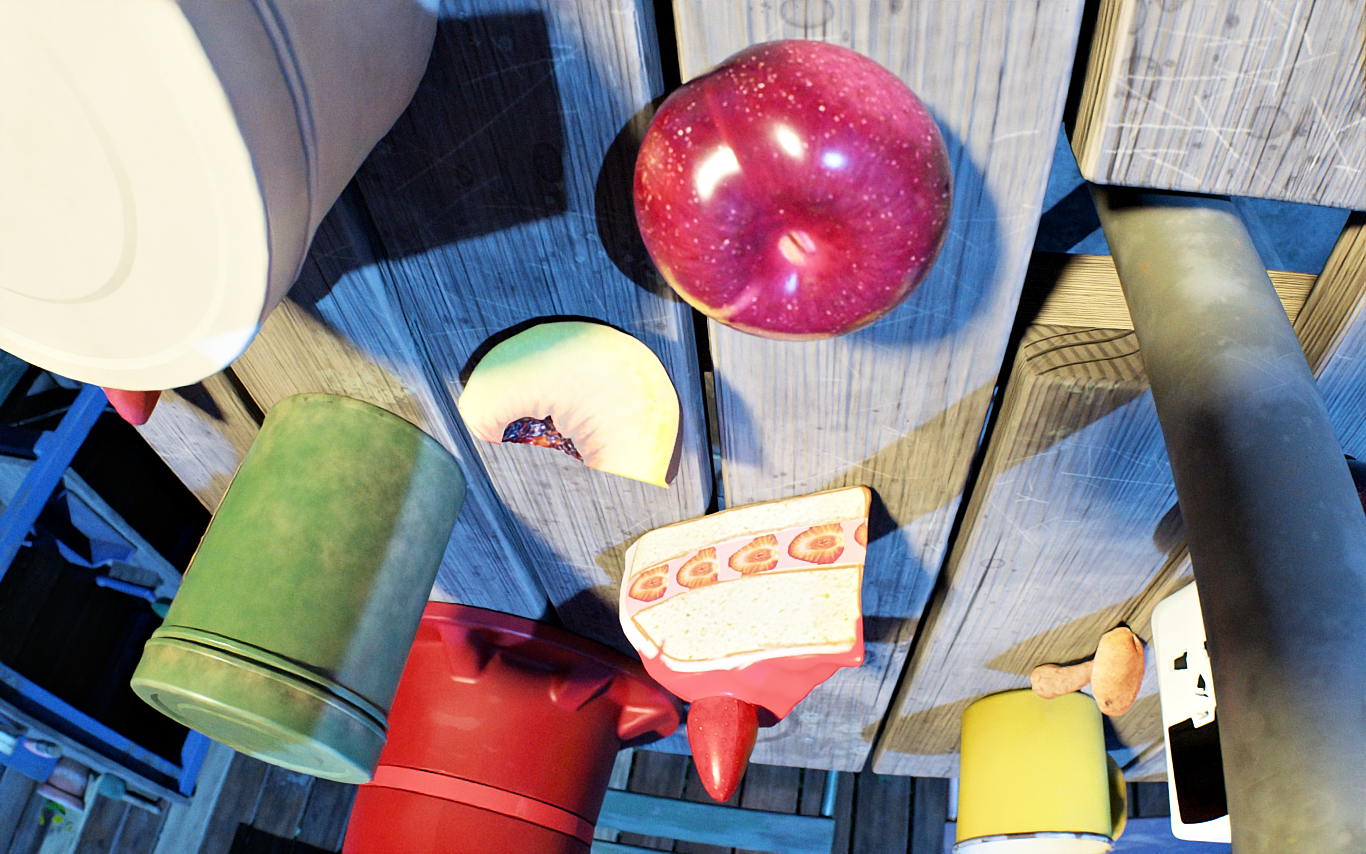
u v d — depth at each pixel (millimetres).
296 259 135
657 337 231
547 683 420
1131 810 1487
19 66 96
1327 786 95
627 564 316
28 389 1722
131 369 152
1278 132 144
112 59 95
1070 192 960
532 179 195
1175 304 170
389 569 261
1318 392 145
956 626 338
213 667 214
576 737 417
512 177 196
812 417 246
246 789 1758
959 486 260
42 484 1341
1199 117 147
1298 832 95
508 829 373
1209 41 134
